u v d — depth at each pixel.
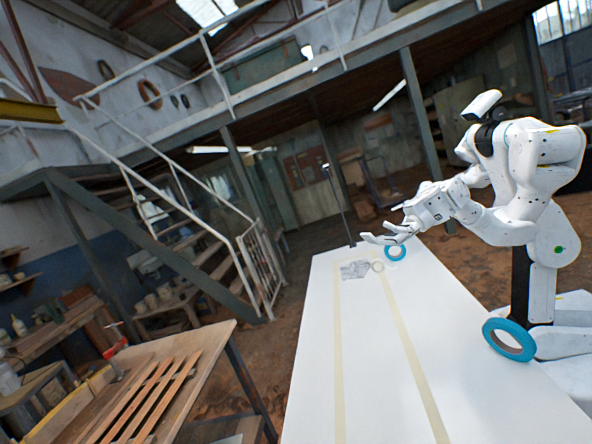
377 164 8.481
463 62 5.251
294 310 2.777
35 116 2.095
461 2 2.728
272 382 1.941
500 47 4.165
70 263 3.329
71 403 1.079
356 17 7.918
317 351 1.080
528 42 3.599
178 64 7.988
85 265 3.496
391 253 1.669
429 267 1.363
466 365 0.794
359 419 0.757
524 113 4.125
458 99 4.934
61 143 3.714
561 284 1.828
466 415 0.669
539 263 0.943
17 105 1.994
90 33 4.921
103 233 3.888
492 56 4.404
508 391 0.686
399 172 8.224
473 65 4.973
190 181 6.563
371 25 7.918
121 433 0.921
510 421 0.624
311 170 5.721
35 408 1.963
